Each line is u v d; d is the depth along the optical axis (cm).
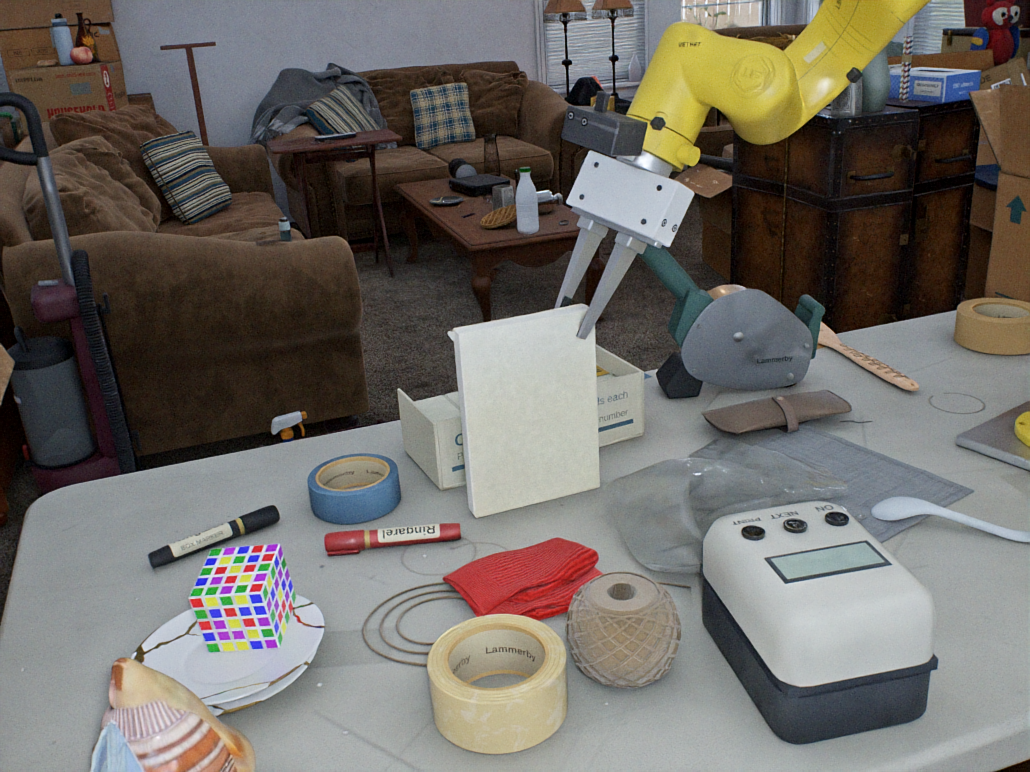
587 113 91.9
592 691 78.6
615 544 98.7
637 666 76.0
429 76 554.3
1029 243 146.1
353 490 105.3
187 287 256.7
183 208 388.6
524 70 609.8
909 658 70.5
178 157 390.6
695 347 128.1
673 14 629.4
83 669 85.2
